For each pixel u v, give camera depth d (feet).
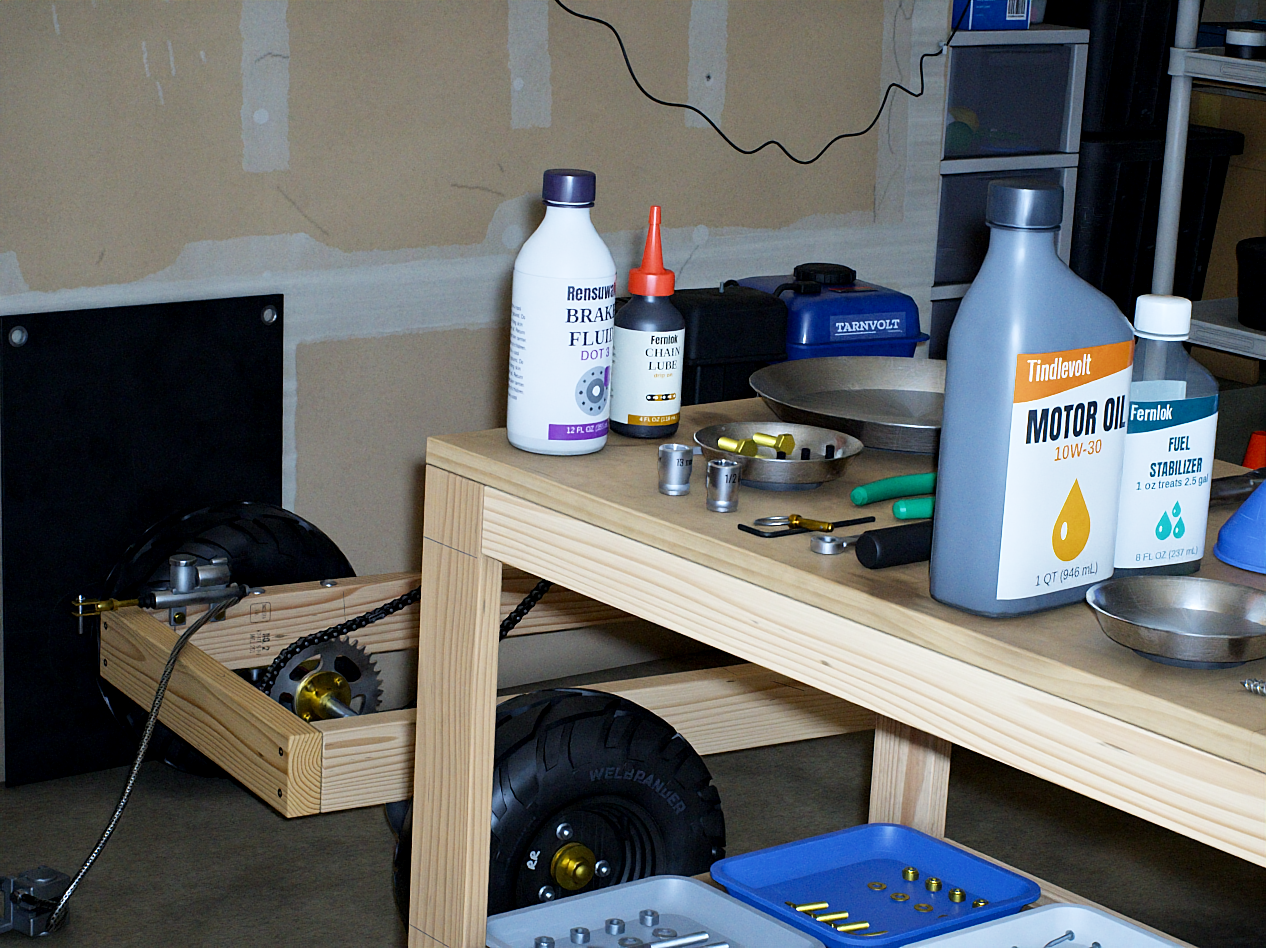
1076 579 5.124
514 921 6.463
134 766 10.291
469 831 6.218
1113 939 6.605
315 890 11.091
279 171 12.270
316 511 12.761
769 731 10.941
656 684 10.650
